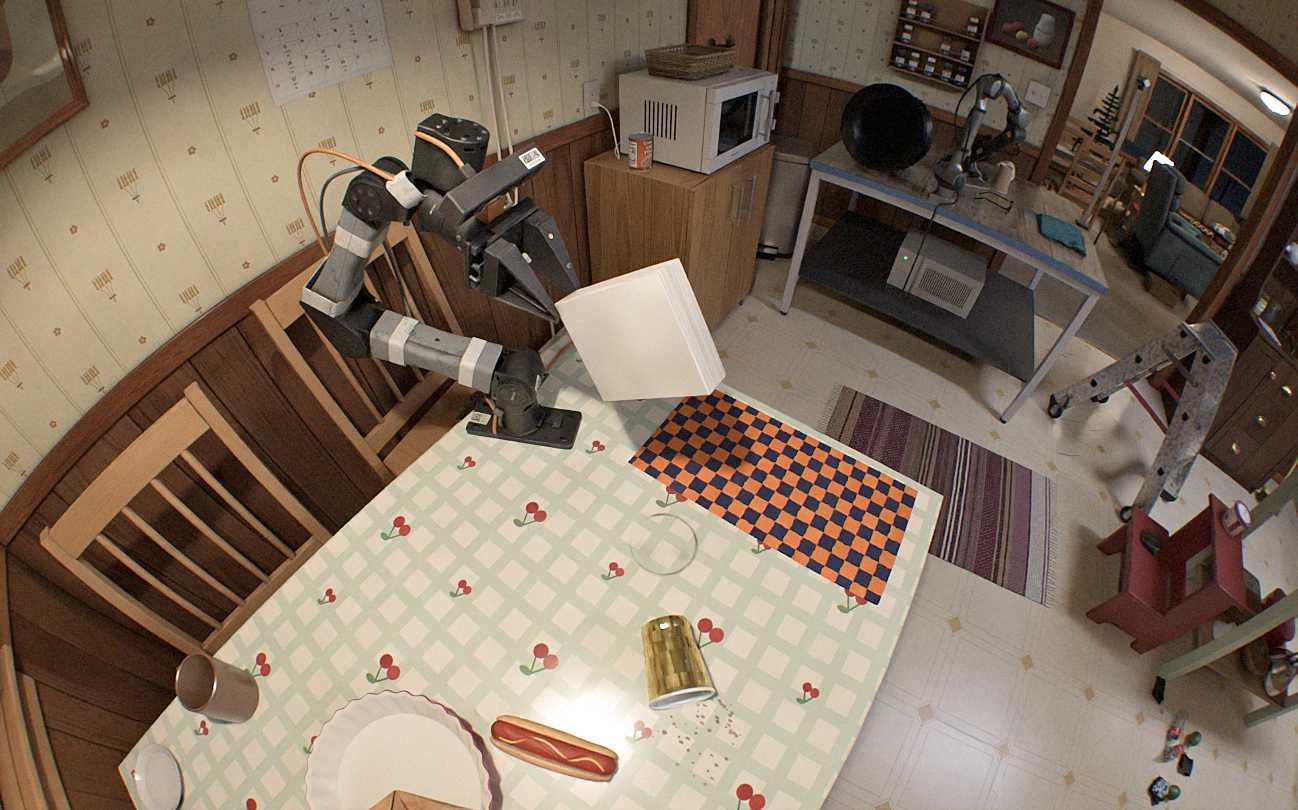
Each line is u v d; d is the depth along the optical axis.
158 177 0.513
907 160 1.418
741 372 1.919
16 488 0.390
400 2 0.719
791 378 1.901
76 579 0.539
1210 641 0.769
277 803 0.360
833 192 2.641
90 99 0.327
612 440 0.755
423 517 0.653
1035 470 1.580
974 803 0.847
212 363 0.759
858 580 0.595
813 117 2.400
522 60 1.059
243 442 0.642
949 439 1.684
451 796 0.404
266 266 0.788
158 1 0.335
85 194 0.399
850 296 1.926
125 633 0.653
